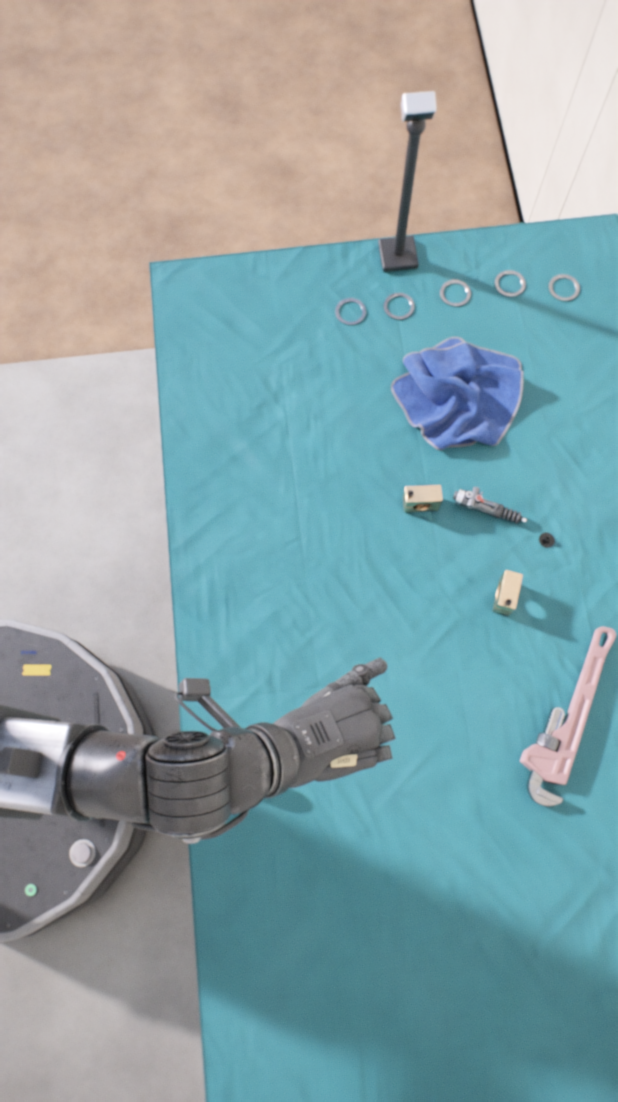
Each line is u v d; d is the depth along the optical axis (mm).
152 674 1942
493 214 2345
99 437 2125
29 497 2079
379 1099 1059
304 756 755
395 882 1135
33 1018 1731
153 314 1407
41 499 2077
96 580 2012
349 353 1380
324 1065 1071
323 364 1374
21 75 2516
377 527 1288
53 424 2138
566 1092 1059
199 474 1319
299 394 1359
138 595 2000
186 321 1402
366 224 2340
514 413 1335
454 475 1313
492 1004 1090
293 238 2329
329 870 1141
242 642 1237
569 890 1130
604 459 1318
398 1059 1072
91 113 2469
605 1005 1088
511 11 2220
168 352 1385
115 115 2466
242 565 1273
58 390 2167
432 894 1130
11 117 2469
